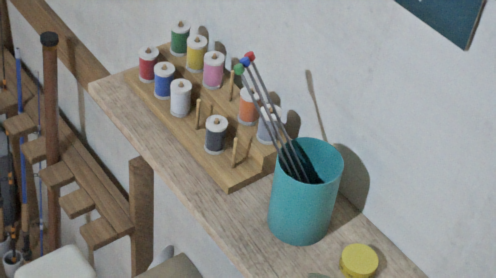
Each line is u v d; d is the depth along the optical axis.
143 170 1.406
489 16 0.657
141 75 1.027
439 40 0.714
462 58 0.699
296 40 0.900
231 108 0.972
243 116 0.945
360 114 0.852
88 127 1.647
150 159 0.954
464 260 0.801
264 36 0.953
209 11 1.041
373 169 0.870
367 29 0.790
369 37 0.792
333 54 0.852
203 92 0.989
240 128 0.947
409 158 0.811
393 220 0.875
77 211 1.510
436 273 0.847
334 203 0.862
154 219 1.522
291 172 0.889
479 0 0.649
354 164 0.897
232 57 1.036
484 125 0.707
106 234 1.474
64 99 1.711
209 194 0.915
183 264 1.429
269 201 0.917
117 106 1.012
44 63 1.433
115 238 1.483
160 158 0.951
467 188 0.757
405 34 0.747
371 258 0.850
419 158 0.798
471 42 0.683
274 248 0.866
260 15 0.943
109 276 1.946
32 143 1.630
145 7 1.200
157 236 1.545
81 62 1.475
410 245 0.866
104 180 1.574
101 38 1.398
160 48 1.047
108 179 1.577
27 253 2.018
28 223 1.950
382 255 0.875
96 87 1.035
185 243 1.433
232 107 0.974
